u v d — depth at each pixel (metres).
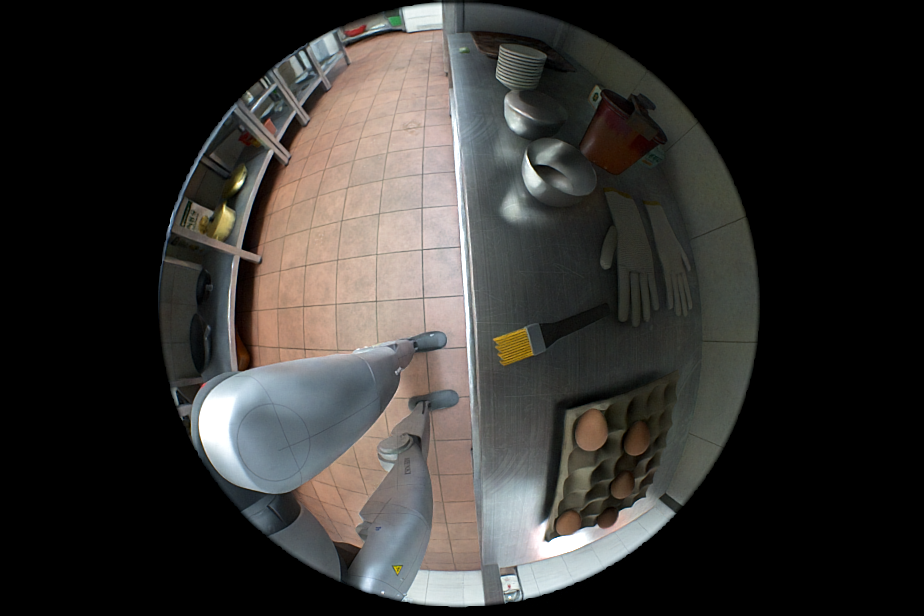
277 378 0.095
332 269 0.767
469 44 0.312
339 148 0.835
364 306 0.753
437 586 0.437
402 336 0.743
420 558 0.118
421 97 0.875
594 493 0.188
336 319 0.748
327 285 0.761
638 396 0.203
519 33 0.317
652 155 0.218
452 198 0.794
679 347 0.225
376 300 0.755
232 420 0.052
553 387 0.223
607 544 0.497
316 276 0.765
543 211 0.244
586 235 0.241
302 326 0.745
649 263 0.226
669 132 0.198
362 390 0.167
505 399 0.222
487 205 0.244
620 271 0.228
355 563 0.072
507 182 0.248
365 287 0.760
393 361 0.282
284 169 0.834
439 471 0.689
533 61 0.182
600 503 0.178
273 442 0.070
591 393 0.222
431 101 0.868
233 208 0.604
